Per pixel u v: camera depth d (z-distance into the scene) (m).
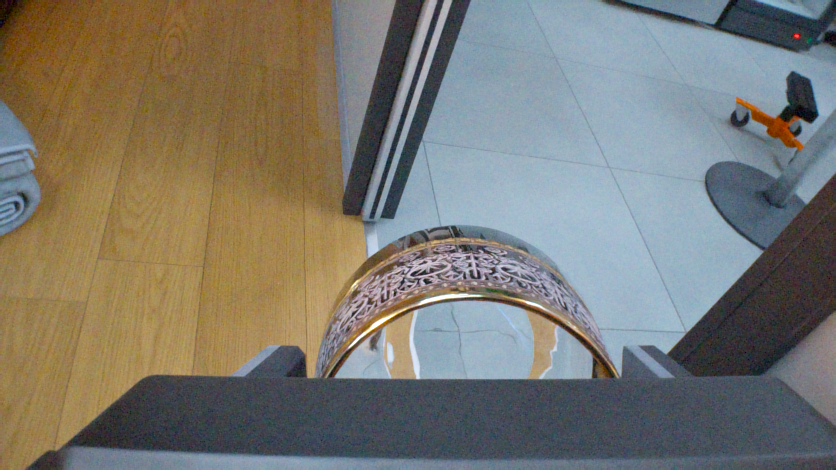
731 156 2.227
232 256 1.343
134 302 1.205
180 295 1.244
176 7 1.915
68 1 1.795
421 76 1.227
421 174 1.688
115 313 1.178
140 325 1.176
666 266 1.710
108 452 0.069
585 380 0.086
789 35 3.092
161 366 1.134
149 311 1.201
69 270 1.210
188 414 0.078
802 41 3.128
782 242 0.304
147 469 0.068
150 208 1.368
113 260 1.254
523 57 2.282
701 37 2.929
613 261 1.663
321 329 1.282
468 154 1.802
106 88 1.586
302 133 1.671
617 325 1.511
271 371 0.131
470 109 1.959
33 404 1.021
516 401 0.081
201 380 0.089
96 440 0.072
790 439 0.068
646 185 1.946
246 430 0.074
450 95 1.981
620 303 1.565
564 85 2.226
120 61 1.672
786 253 0.301
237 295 1.281
